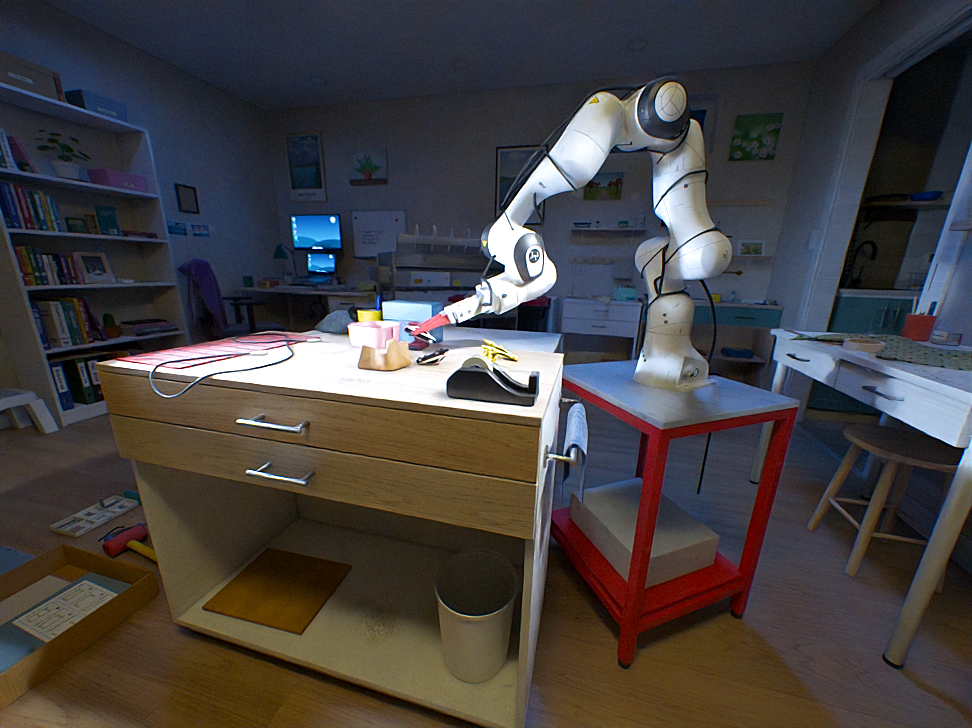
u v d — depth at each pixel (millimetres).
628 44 2395
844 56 2225
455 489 606
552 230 3202
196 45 2535
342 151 3493
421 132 3271
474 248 1722
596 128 767
